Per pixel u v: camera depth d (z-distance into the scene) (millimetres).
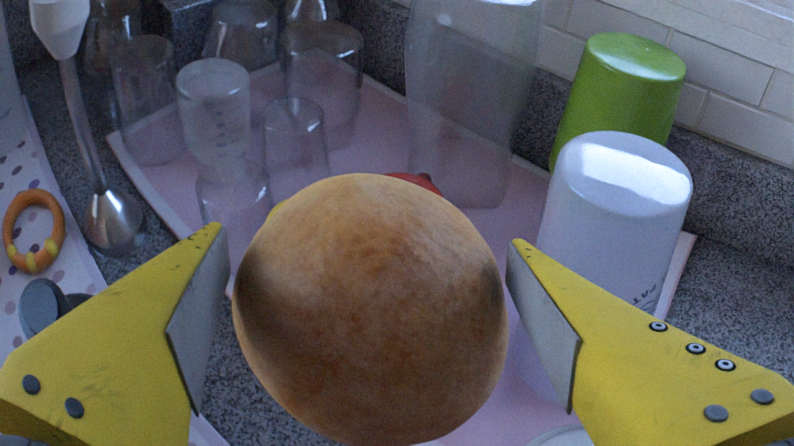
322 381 84
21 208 118
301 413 82
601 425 83
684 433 69
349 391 87
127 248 195
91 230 171
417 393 98
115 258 183
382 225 111
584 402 90
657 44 412
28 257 96
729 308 400
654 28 455
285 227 102
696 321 377
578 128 367
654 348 94
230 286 231
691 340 100
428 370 102
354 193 117
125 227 198
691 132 470
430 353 103
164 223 239
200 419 137
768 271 458
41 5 121
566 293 113
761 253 472
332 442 184
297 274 92
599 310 107
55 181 174
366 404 89
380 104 485
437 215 128
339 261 99
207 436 131
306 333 87
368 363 92
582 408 90
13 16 190
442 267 116
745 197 458
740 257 467
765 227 463
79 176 204
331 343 89
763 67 442
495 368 124
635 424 74
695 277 425
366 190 120
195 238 81
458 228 132
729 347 359
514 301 131
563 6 469
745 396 80
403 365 97
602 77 351
